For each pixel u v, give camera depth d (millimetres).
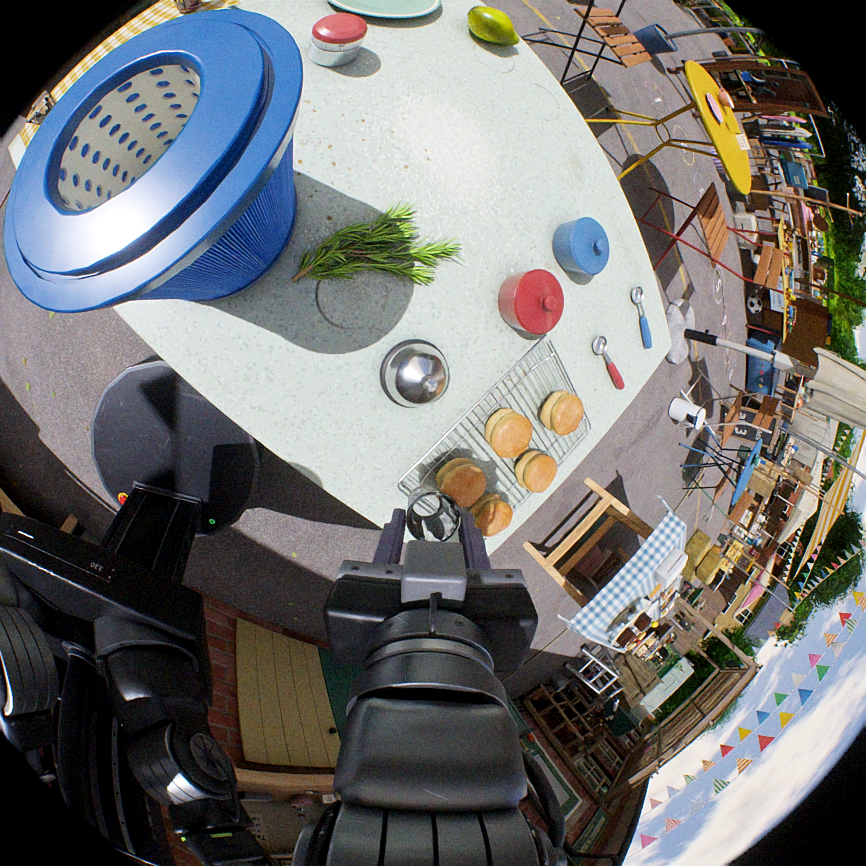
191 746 151
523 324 372
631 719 4497
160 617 252
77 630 191
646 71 844
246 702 857
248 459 832
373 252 307
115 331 695
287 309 305
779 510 7693
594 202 384
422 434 430
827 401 761
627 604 1323
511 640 141
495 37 191
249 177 86
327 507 1279
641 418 1949
